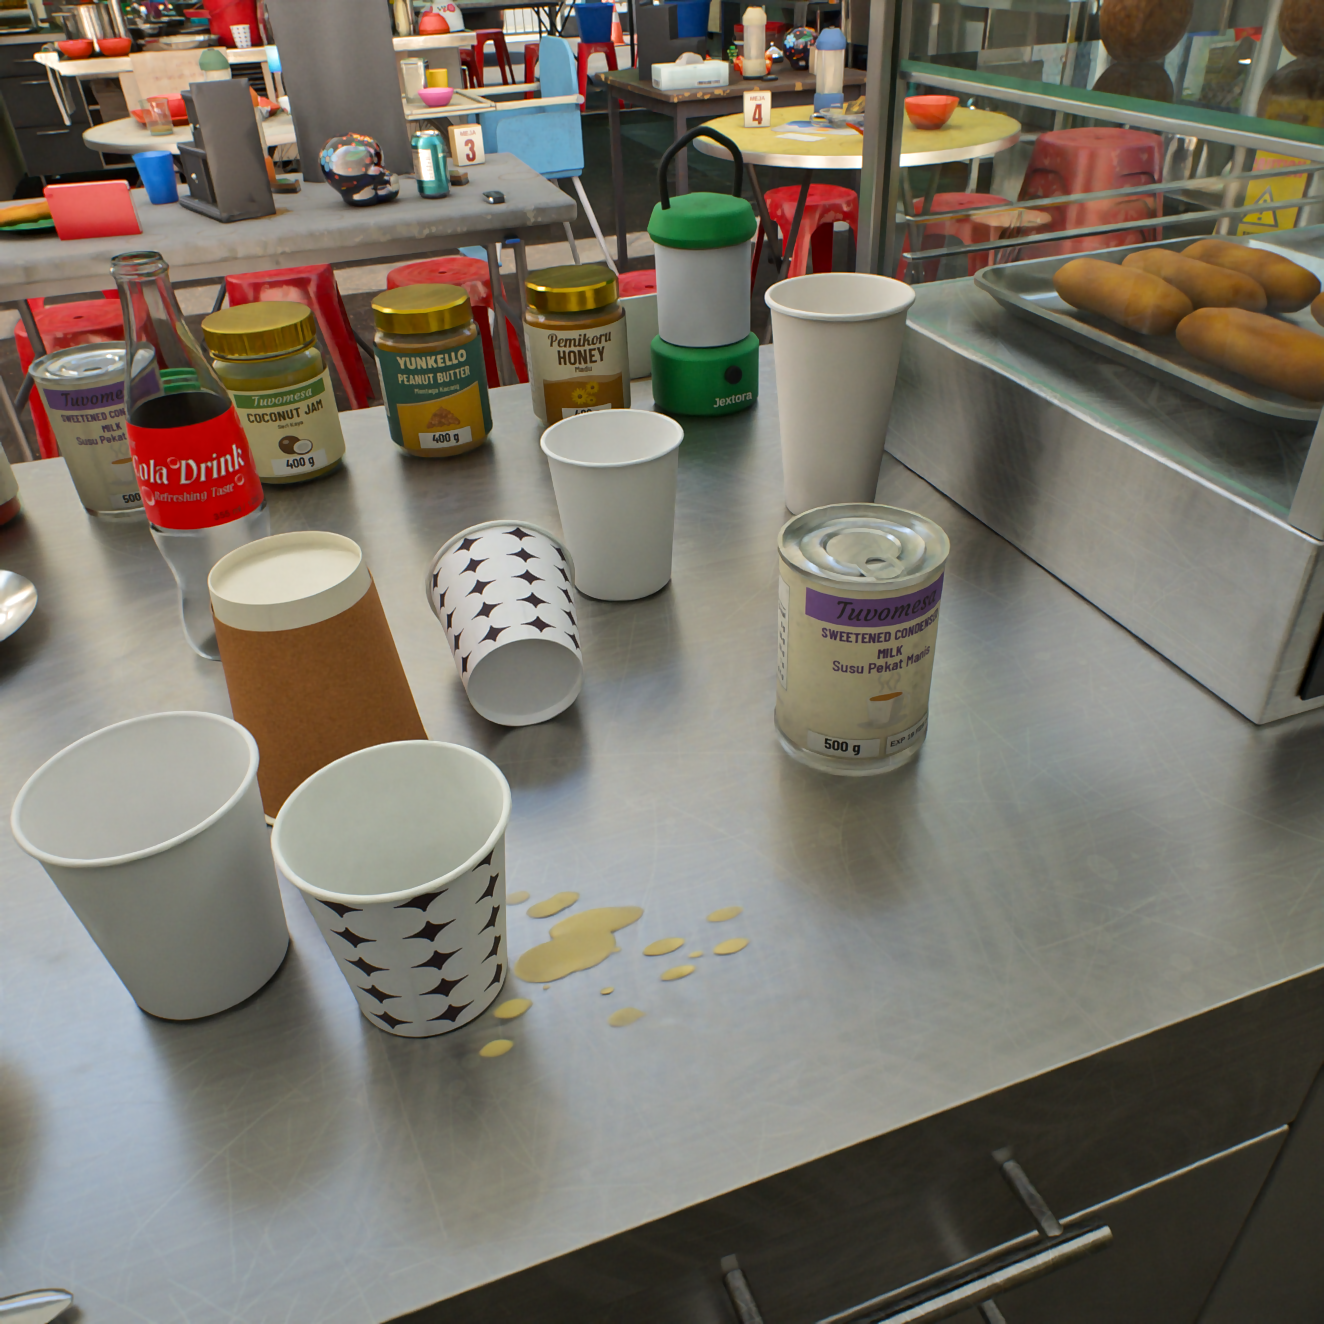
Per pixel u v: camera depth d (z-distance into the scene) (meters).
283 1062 0.384
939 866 0.450
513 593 0.522
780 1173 0.344
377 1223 0.334
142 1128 0.364
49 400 0.712
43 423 2.582
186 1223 0.337
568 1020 0.394
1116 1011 0.388
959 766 0.502
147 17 4.946
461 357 0.779
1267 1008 0.403
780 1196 0.351
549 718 0.541
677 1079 0.372
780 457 0.796
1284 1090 0.528
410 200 2.150
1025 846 0.458
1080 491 0.599
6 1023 0.402
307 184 2.331
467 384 0.791
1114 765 0.498
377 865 0.415
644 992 0.403
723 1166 0.345
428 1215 0.336
